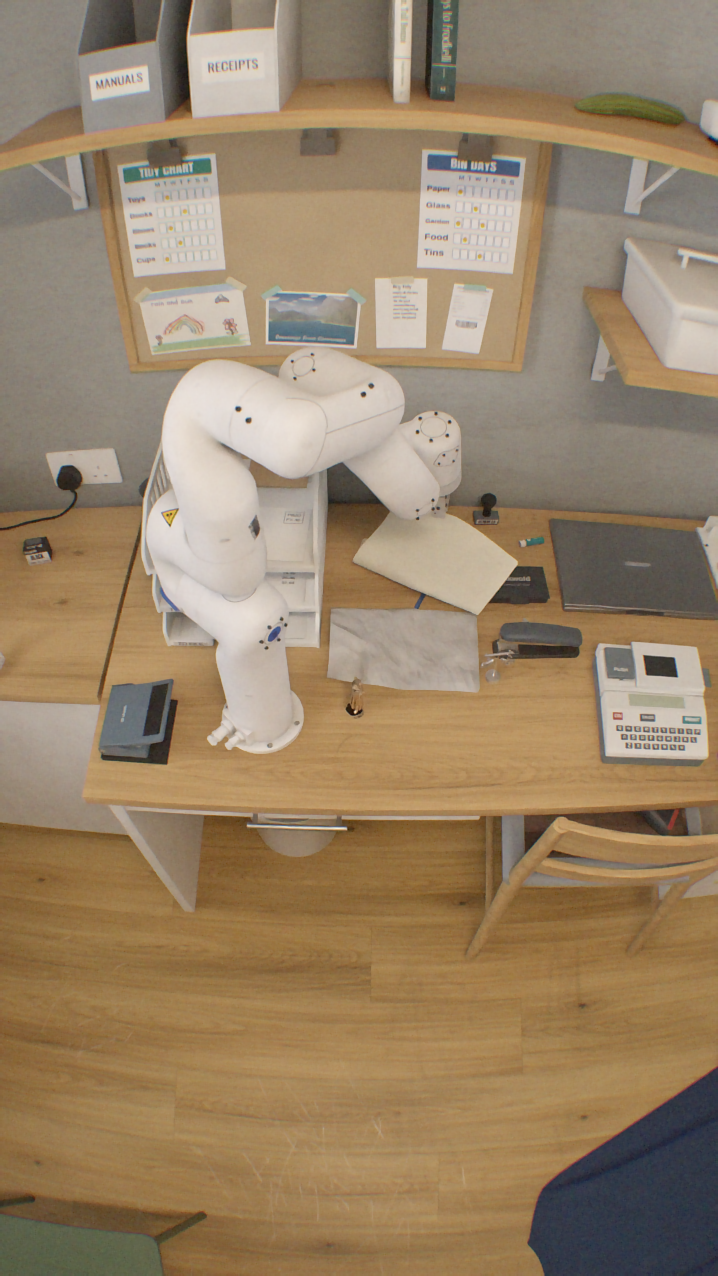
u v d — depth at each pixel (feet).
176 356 3.862
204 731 3.809
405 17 1.833
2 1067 4.718
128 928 5.514
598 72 2.405
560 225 3.171
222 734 3.678
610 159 2.810
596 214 3.089
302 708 3.853
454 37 1.935
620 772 3.663
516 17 2.210
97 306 3.592
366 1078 4.854
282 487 3.906
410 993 5.253
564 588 4.267
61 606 4.285
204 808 3.611
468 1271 3.838
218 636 3.059
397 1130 4.601
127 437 4.382
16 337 3.705
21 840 5.913
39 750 4.616
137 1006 5.137
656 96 2.456
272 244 3.301
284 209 3.134
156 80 1.912
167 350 3.822
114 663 4.049
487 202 3.067
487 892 5.022
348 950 5.460
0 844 5.879
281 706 3.570
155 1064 4.865
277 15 1.740
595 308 3.315
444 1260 3.912
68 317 3.633
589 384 3.995
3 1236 2.797
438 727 3.827
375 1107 4.715
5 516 4.755
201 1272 3.808
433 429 3.338
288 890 5.746
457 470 3.572
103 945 5.417
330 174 2.972
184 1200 4.196
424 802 3.587
